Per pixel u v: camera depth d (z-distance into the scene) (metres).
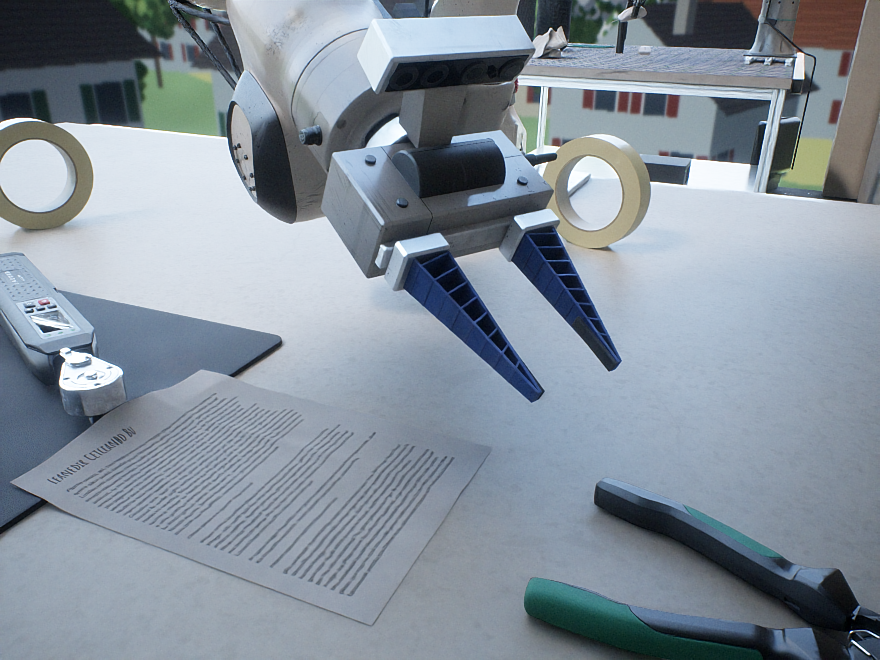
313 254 0.746
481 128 0.470
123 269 0.692
